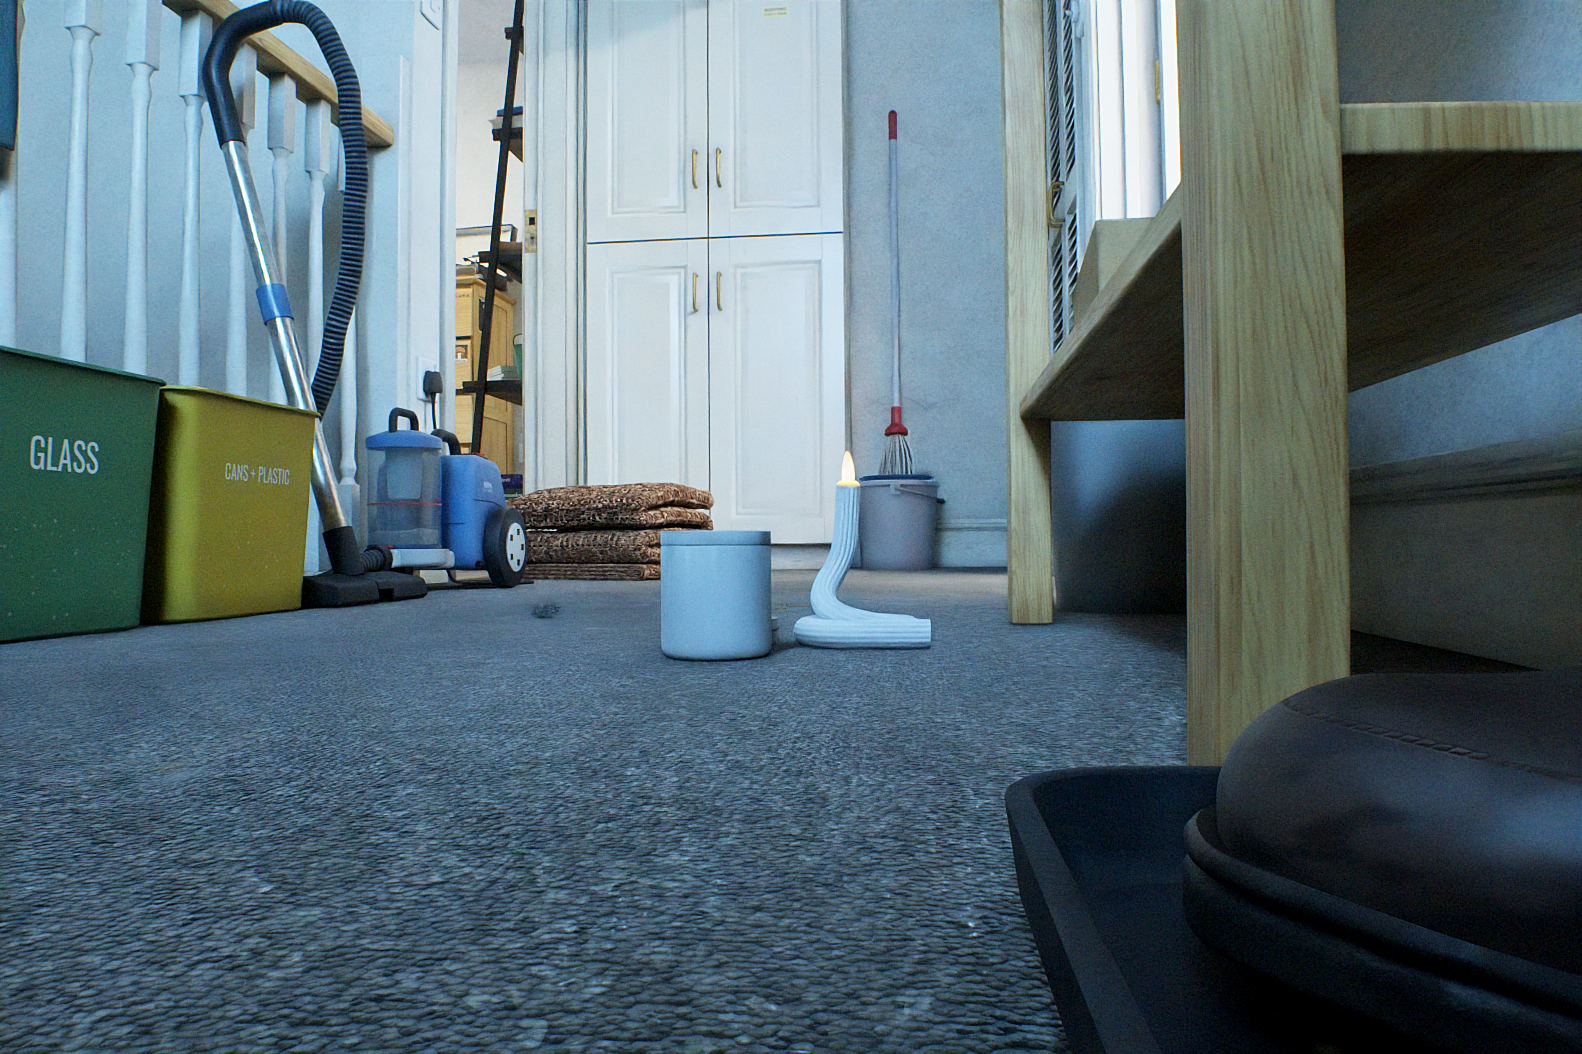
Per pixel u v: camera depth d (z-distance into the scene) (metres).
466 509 1.904
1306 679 0.317
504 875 0.269
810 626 0.842
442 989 0.199
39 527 0.918
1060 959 0.156
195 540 1.132
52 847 0.288
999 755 0.417
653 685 0.629
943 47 3.321
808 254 3.089
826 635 0.830
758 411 3.109
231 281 1.656
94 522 0.984
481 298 4.745
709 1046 0.176
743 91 3.116
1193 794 0.255
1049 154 3.166
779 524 3.098
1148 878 0.247
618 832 0.310
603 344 3.158
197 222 1.552
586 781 0.376
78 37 1.319
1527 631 0.648
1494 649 0.687
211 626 1.088
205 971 0.205
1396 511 0.836
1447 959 0.140
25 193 2.261
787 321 3.099
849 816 0.327
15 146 1.215
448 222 2.290
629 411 3.153
